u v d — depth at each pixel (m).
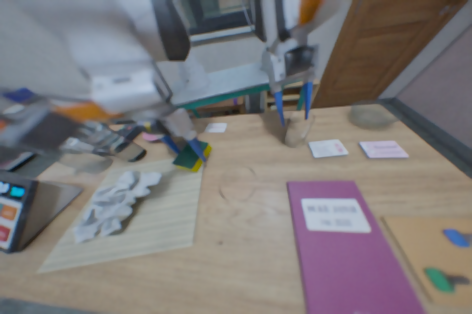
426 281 0.147
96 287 0.184
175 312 0.158
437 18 0.997
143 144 0.393
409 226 0.181
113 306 0.169
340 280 0.149
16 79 1.555
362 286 0.144
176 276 0.180
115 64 0.132
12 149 1.869
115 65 0.129
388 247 0.162
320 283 0.150
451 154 1.131
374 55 1.231
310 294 0.145
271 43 0.198
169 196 0.261
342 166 0.259
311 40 1.140
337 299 0.140
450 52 1.140
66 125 0.109
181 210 0.239
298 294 0.155
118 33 0.124
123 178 0.283
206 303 0.160
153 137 0.404
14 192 0.234
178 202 0.250
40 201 0.247
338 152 0.271
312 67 0.211
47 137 0.100
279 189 0.244
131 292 0.176
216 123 0.415
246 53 1.243
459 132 1.102
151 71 0.152
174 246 0.202
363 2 0.936
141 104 0.133
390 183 0.225
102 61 0.123
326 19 0.179
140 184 0.282
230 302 0.158
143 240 0.214
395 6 0.949
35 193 0.234
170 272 0.184
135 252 0.204
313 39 1.133
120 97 0.121
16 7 1.010
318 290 0.146
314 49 0.199
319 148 0.284
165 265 0.190
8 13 1.041
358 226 0.180
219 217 0.225
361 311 0.133
